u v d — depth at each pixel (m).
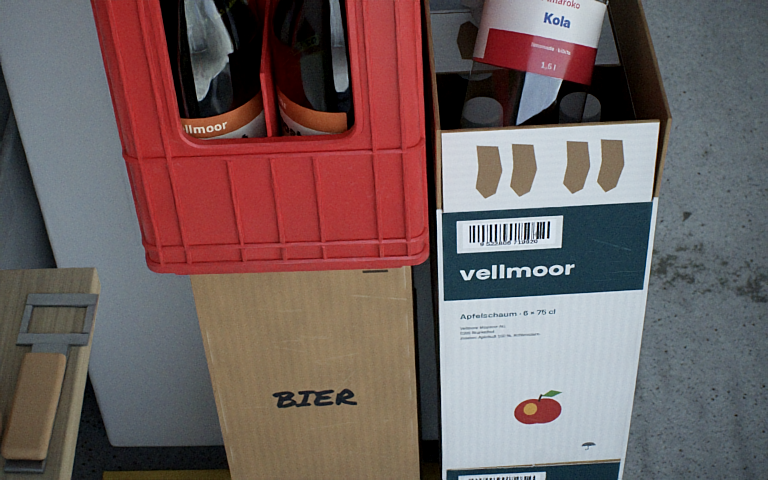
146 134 0.971
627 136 1.042
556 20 1.081
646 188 1.077
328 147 0.972
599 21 1.103
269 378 1.199
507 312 1.171
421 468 1.586
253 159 0.980
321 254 1.046
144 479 1.726
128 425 1.716
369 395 1.213
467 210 1.092
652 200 1.087
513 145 1.048
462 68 1.208
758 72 2.196
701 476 1.699
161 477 1.727
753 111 2.136
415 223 1.024
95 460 1.783
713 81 2.188
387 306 1.136
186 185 1.003
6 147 1.503
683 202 2.016
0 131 1.529
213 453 1.780
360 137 0.969
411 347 1.170
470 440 1.289
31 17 1.303
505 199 1.085
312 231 1.030
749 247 1.948
